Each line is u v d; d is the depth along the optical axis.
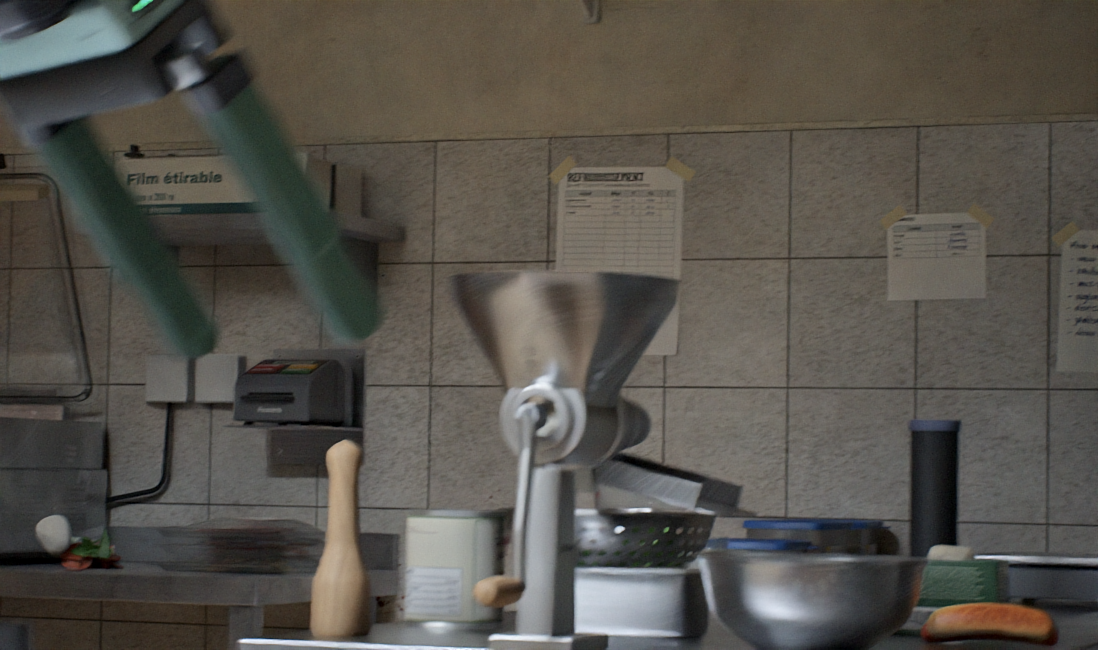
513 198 4.394
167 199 4.354
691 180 4.285
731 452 4.234
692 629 2.644
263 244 4.555
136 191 4.374
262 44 4.581
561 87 4.378
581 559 2.927
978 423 4.095
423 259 4.446
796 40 4.238
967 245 4.117
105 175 0.967
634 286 2.383
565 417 2.394
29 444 4.380
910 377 4.138
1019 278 4.086
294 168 0.910
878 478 4.147
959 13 4.146
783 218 4.226
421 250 4.448
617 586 2.657
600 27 4.359
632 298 2.384
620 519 2.904
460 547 2.730
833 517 4.169
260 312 4.549
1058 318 4.061
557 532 2.399
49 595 4.094
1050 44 4.092
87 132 0.962
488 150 4.415
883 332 4.157
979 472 4.091
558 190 4.363
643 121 4.323
